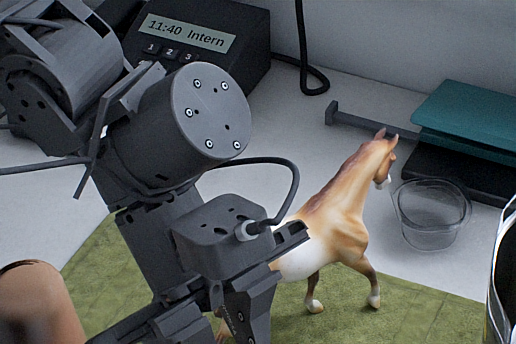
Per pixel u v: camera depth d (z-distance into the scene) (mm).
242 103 698
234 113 691
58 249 1012
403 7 1132
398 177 1079
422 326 931
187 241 657
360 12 1159
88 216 1044
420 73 1171
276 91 1186
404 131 1110
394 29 1153
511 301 806
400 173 1084
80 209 1052
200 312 716
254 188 1071
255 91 1187
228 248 648
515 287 794
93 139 686
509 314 813
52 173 1092
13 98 698
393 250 1004
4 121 1156
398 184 1018
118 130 697
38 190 1073
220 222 661
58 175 1089
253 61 1161
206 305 735
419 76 1174
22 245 1016
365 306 949
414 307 947
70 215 1046
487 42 1112
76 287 970
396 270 985
